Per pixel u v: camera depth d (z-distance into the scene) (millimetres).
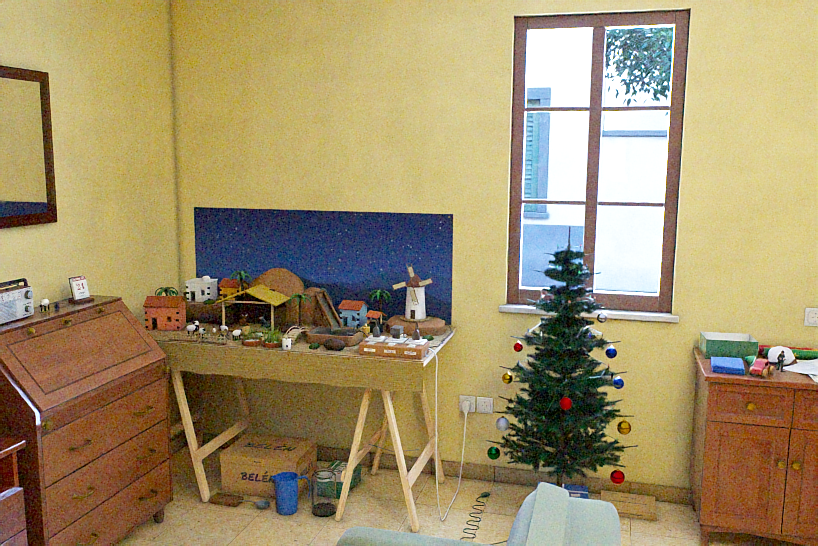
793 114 3285
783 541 3301
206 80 4000
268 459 3653
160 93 3953
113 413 3004
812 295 3370
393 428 3309
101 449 2943
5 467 2541
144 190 3858
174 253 4151
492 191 3683
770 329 3437
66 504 2764
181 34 4000
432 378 3906
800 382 2975
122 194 3687
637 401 3644
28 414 2600
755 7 3264
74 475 2799
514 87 3631
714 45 3328
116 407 3021
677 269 3507
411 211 3806
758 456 3071
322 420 4111
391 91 3743
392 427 3309
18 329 2795
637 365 3619
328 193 3910
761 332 3449
